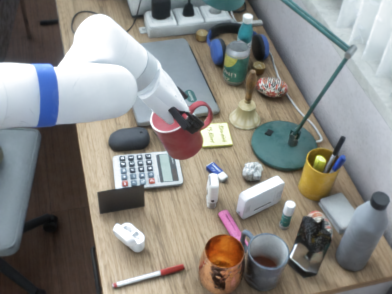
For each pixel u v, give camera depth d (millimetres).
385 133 1160
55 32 2874
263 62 1591
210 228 1184
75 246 1998
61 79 705
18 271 1916
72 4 1734
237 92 1494
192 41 1639
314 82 1453
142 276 1084
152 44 1581
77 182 2201
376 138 1197
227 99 1472
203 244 1155
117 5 1746
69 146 2331
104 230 1164
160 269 1108
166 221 1189
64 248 1990
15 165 1633
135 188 1158
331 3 1402
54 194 2153
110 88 751
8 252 1464
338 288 1106
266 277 1041
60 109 709
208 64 1569
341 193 1245
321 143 1380
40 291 1817
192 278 1099
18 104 682
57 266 1938
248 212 1193
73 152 2309
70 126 2412
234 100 1471
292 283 1105
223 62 1533
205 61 1578
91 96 726
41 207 2107
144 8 1679
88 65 801
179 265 1100
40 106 693
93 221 1178
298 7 1096
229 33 1679
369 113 1210
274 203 1234
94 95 729
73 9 1716
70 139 2359
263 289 1078
